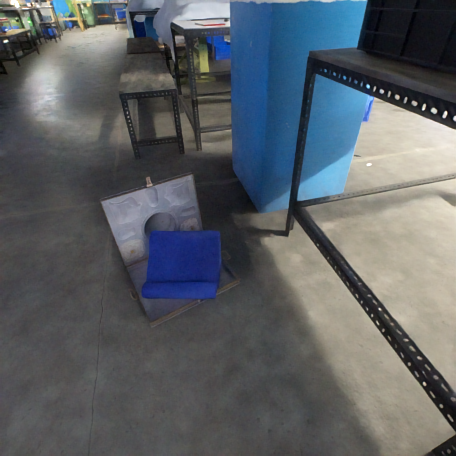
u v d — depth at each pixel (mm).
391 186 1381
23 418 796
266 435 753
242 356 920
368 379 857
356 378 860
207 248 1108
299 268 1209
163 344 957
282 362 902
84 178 1857
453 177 1435
